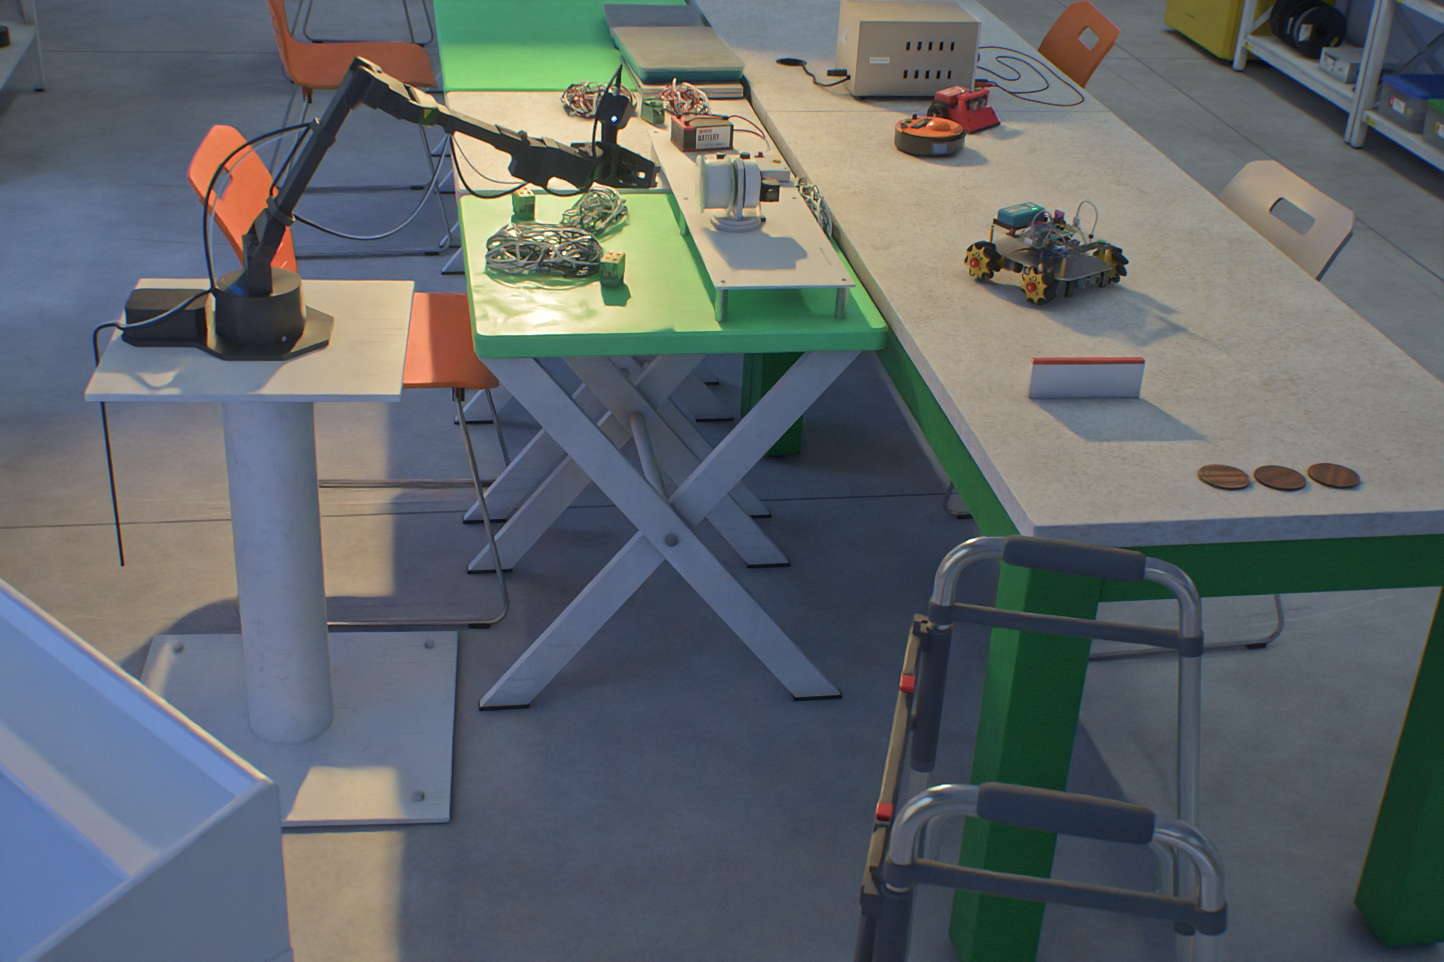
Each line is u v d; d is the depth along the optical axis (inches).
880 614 135.65
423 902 105.14
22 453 151.58
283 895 58.28
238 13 284.55
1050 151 140.43
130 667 124.74
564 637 120.48
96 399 98.14
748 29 169.87
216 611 131.54
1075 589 89.15
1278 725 125.33
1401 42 266.80
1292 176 132.01
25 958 51.67
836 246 121.66
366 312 109.73
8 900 60.80
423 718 120.23
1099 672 130.12
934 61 149.58
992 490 93.59
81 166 216.53
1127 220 126.89
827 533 146.24
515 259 113.77
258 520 109.22
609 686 125.52
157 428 156.85
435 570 138.13
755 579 139.28
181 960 55.90
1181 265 119.42
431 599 134.42
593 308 110.00
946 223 124.48
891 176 133.02
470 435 158.63
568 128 142.18
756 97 150.21
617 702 123.87
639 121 144.79
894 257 118.11
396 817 111.00
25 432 154.97
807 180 132.50
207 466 151.15
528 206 123.78
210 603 132.45
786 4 179.57
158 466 150.73
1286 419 98.87
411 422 160.31
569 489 135.78
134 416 158.67
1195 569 89.87
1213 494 90.56
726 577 119.24
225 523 142.89
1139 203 130.32
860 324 109.85
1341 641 135.49
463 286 189.07
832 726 122.62
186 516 143.57
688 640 131.19
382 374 101.99
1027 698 91.92
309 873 106.89
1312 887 110.24
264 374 101.22
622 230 122.35
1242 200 134.87
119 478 148.56
